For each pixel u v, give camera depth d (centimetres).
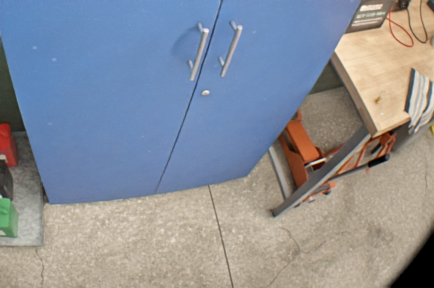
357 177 145.1
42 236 136.7
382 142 142.3
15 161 160.2
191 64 84.8
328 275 106.8
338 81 188.9
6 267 124.0
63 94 89.6
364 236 117.2
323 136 169.0
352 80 92.0
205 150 121.8
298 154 148.7
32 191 153.9
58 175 122.1
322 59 94.9
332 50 92.7
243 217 140.3
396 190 131.7
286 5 77.7
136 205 149.4
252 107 105.9
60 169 118.7
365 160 152.0
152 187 140.3
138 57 83.2
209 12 76.3
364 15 102.0
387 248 106.5
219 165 134.3
